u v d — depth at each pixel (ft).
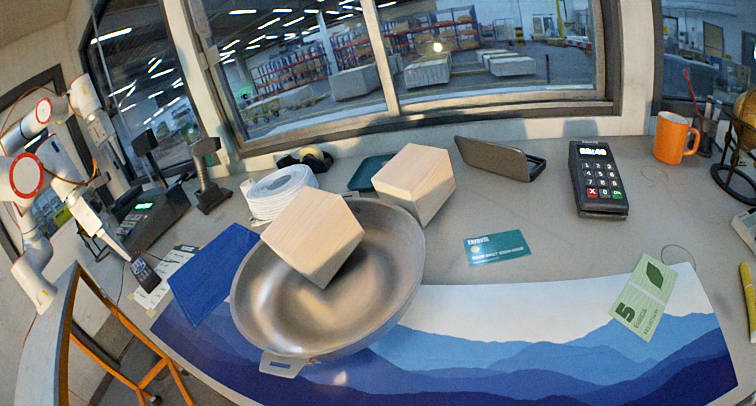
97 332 3.195
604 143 1.252
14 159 0.379
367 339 0.721
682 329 0.451
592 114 1.676
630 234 0.892
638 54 1.238
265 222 1.751
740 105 0.525
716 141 1.120
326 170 2.234
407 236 1.185
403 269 1.093
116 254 1.873
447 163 1.350
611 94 1.558
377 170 2.011
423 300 0.972
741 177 0.720
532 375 0.607
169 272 1.489
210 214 2.154
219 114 2.572
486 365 0.686
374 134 2.286
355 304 0.992
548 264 0.943
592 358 0.567
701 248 0.627
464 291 0.958
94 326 3.169
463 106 2.080
